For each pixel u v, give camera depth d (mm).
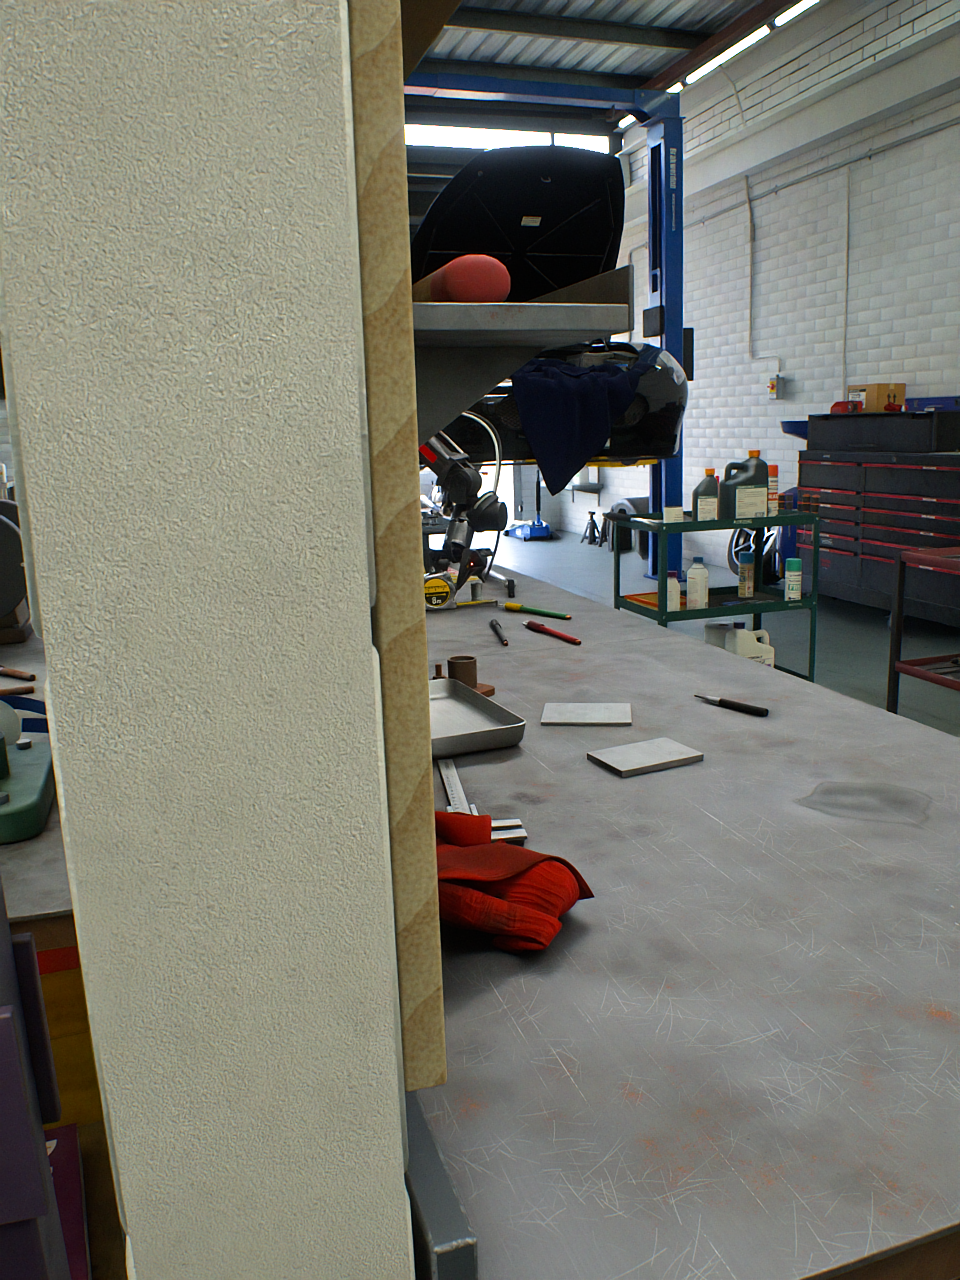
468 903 677
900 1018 595
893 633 3024
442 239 5697
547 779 1031
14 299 254
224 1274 326
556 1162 488
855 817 904
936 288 6010
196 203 263
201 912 300
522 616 1920
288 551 288
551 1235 442
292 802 303
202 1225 320
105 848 288
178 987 303
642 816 925
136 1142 308
